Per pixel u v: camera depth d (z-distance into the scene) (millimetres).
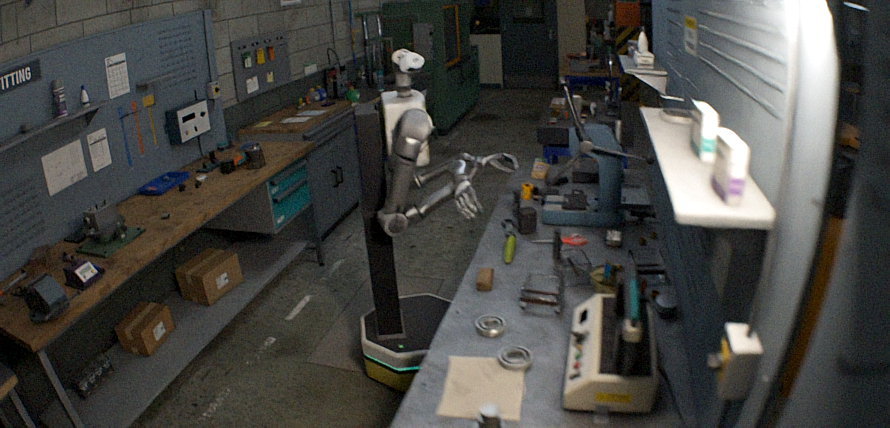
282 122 3913
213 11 3374
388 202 2142
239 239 3891
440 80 6515
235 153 3424
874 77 382
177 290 3205
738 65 950
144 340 2497
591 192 2511
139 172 2846
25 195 1994
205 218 2481
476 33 11445
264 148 3469
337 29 5267
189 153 3297
